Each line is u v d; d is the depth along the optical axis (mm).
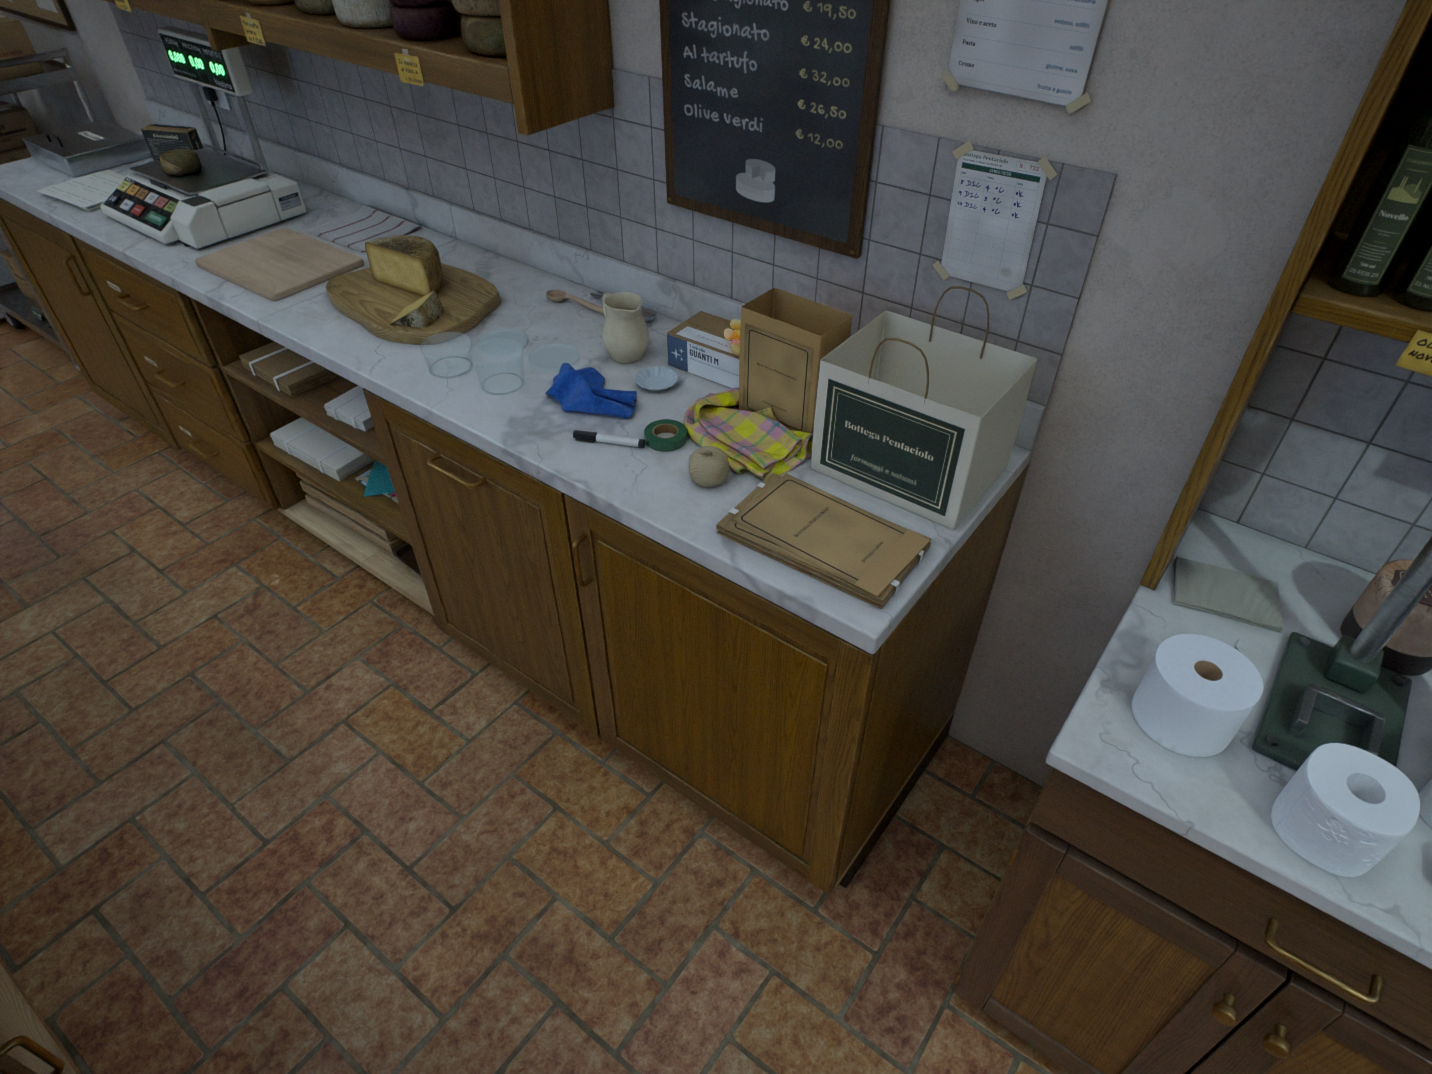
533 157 1976
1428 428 1195
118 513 2834
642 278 1952
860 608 1281
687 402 1701
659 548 1457
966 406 1530
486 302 1957
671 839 1975
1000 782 2092
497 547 1833
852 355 1486
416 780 2089
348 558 2678
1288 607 1287
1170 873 1102
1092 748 1098
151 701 2260
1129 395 1438
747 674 1504
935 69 1347
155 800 2045
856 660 1296
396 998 1715
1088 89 1235
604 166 1860
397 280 1988
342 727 2202
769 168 1597
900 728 1651
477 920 1832
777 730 1543
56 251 2565
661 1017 1691
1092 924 1265
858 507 1421
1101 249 1341
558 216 2030
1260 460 1355
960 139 1381
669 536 1415
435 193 2267
